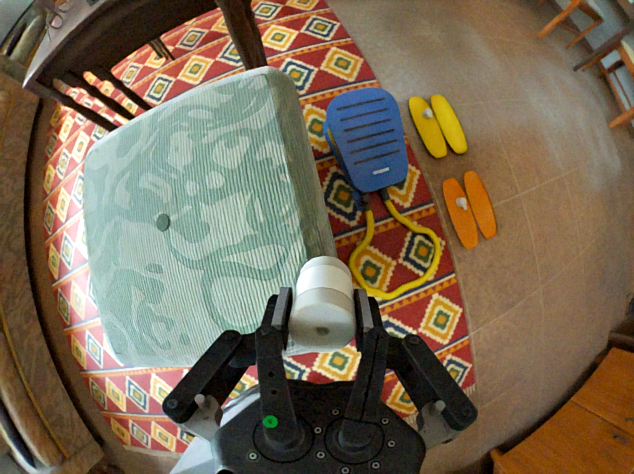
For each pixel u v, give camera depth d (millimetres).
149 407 602
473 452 589
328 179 625
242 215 260
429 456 593
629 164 626
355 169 561
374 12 654
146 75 647
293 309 140
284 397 83
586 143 631
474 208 617
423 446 65
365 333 128
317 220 271
